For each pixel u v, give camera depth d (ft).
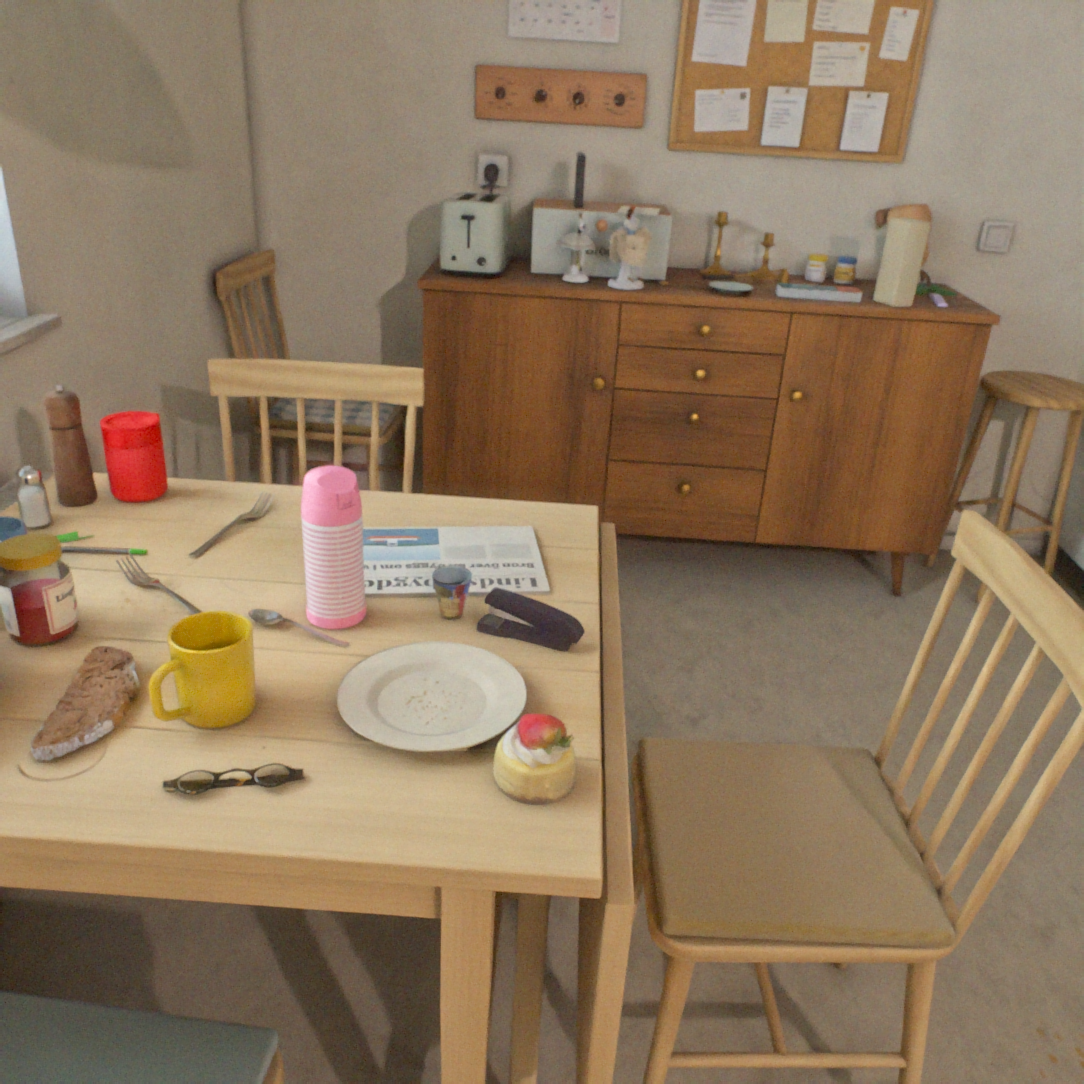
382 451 10.444
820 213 9.201
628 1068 4.847
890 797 4.560
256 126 9.086
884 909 3.928
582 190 8.470
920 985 4.040
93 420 6.472
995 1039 5.108
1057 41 8.498
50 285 5.834
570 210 8.444
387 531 4.616
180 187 7.615
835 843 4.257
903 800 4.668
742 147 8.929
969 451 9.560
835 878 4.068
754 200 9.176
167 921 5.515
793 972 5.426
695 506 9.032
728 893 3.961
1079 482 9.827
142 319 7.103
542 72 8.735
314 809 2.905
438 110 8.957
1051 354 9.682
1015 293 9.441
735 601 9.288
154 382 7.378
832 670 8.274
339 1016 5.025
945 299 8.664
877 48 8.554
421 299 9.719
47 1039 3.220
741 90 8.744
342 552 3.693
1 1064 3.133
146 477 4.742
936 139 8.880
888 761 7.187
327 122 9.044
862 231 9.255
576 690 3.540
